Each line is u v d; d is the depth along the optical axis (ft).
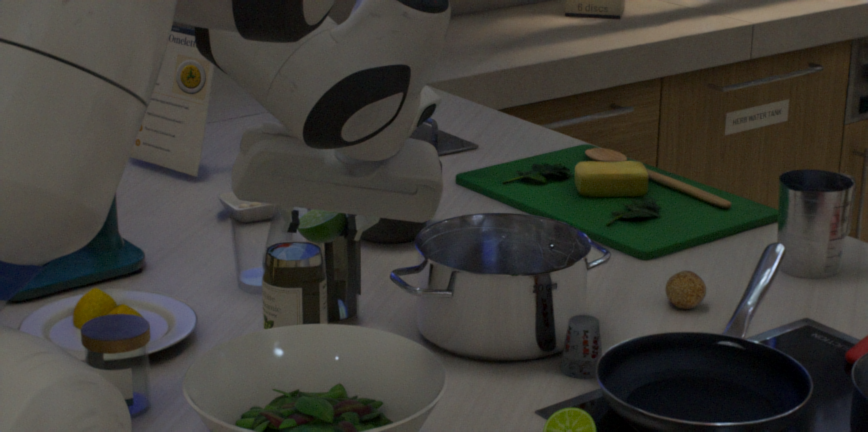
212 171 7.849
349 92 4.298
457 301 5.728
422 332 5.936
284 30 3.087
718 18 11.228
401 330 6.049
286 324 5.522
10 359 2.578
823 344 5.944
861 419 5.108
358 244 6.071
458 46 10.359
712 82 11.080
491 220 6.240
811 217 6.479
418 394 5.094
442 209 7.355
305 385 5.291
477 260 6.287
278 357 5.282
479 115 8.838
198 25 3.170
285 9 3.040
